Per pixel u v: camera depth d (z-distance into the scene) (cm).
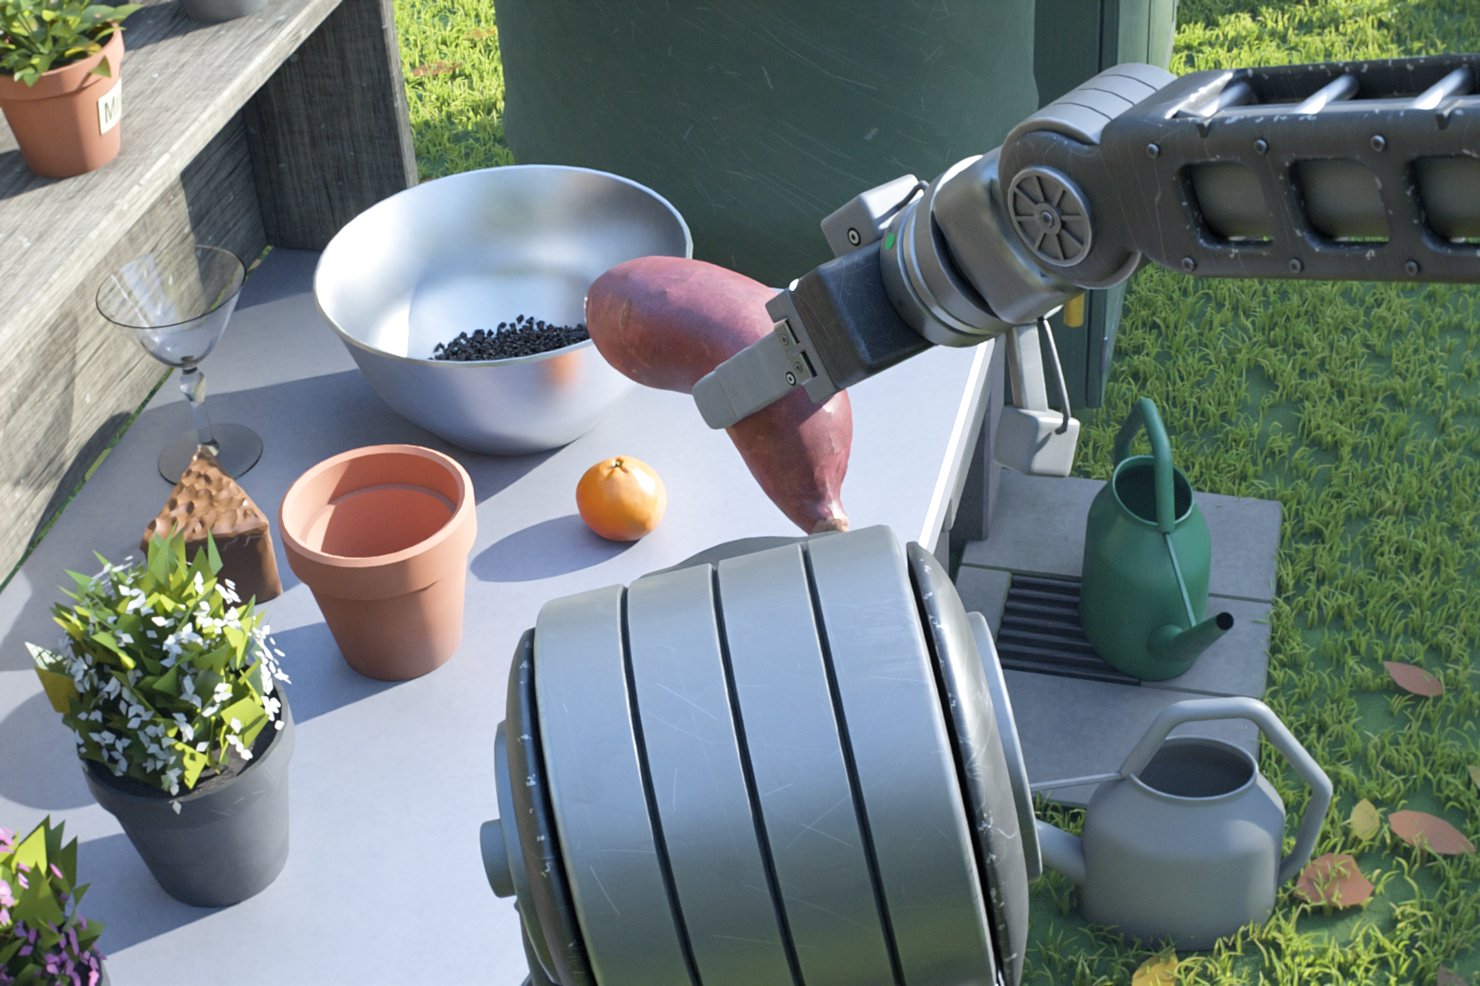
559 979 40.3
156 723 107.3
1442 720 243.7
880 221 86.5
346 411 155.5
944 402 151.7
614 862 36.8
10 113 125.2
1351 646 255.0
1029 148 74.0
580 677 38.2
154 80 138.4
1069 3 250.6
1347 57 380.3
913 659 37.1
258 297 169.1
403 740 127.7
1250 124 66.3
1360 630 257.2
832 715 36.9
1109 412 296.1
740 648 37.9
